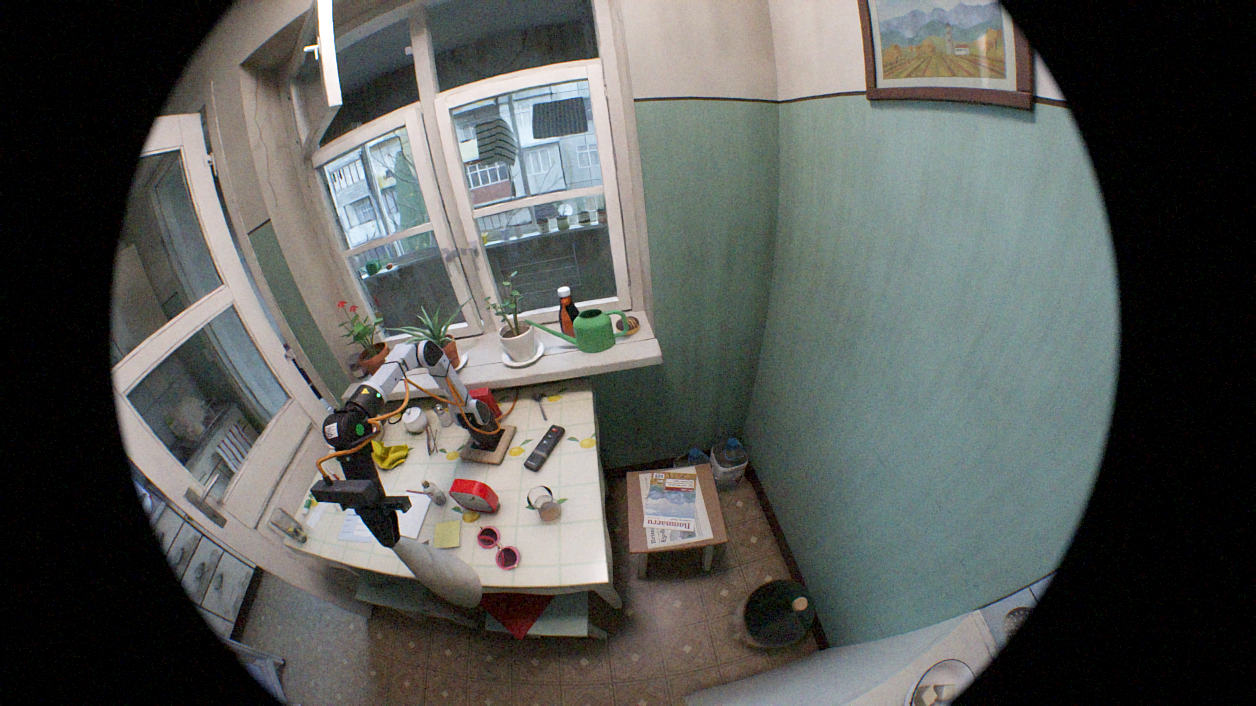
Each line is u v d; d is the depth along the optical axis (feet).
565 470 2.573
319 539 1.773
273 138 1.878
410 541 1.436
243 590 1.797
